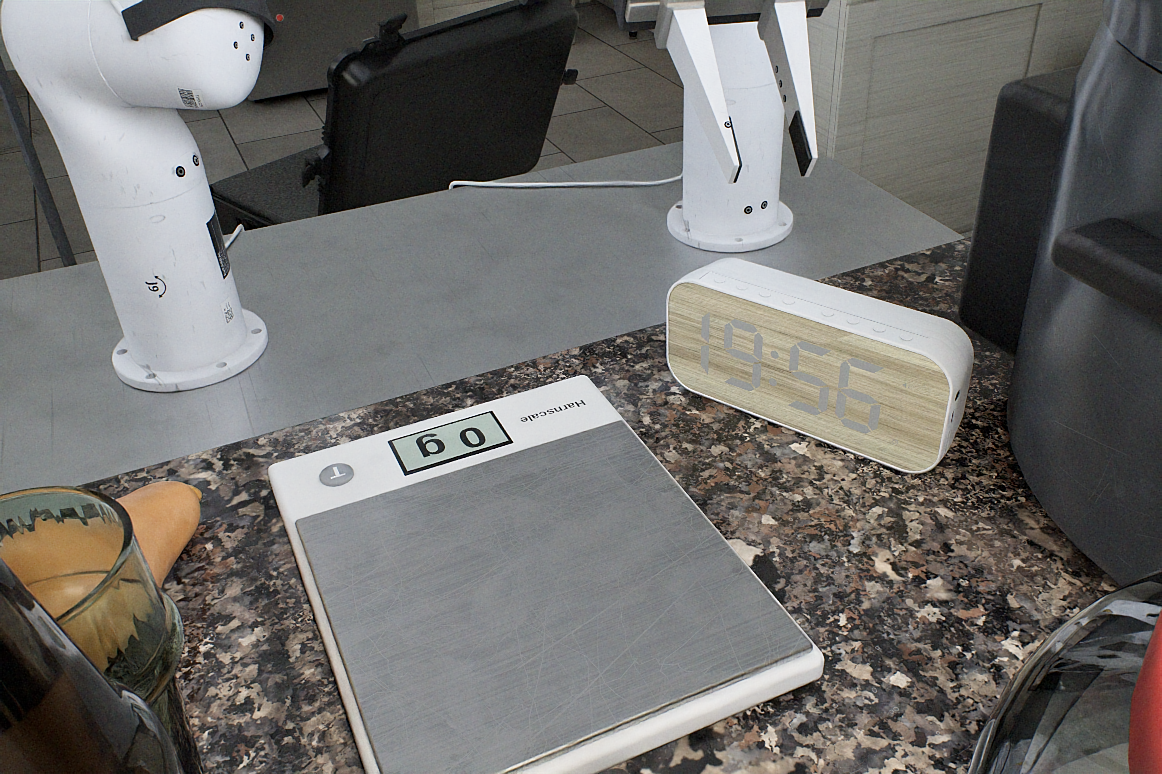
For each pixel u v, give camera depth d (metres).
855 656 0.415
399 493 0.478
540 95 2.227
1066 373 0.415
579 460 0.492
